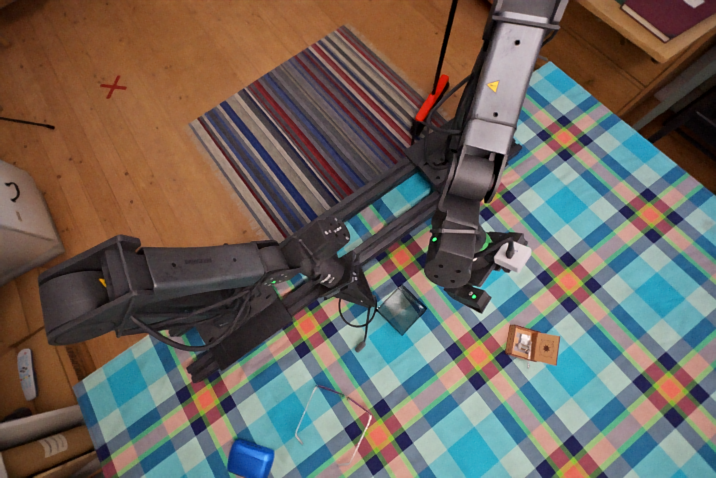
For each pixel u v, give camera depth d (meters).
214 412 0.718
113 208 1.735
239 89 1.928
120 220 1.711
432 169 0.806
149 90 1.968
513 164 0.858
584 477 0.643
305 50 1.985
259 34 2.053
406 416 0.694
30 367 1.328
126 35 2.121
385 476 0.663
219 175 1.757
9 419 1.225
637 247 0.773
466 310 0.753
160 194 1.744
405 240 0.813
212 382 0.738
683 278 0.746
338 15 2.062
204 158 1.794
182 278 0.404
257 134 1.819
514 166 0.856
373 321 0.758
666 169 0.829
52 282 0.356
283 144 1.787
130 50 2.079
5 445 1.043
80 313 0.349
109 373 0.757
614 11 1.007
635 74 1.363
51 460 1.090
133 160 1.821
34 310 1.486
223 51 2.028
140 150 1.838
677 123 1.269
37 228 1.498
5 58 2.121
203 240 1.647
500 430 0.676
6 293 1.520
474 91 0.455
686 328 0.714
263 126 1.833
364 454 0.677
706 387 0.678
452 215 0.442
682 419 0.663
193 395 0.732
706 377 0.683
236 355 0.709
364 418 0.698
